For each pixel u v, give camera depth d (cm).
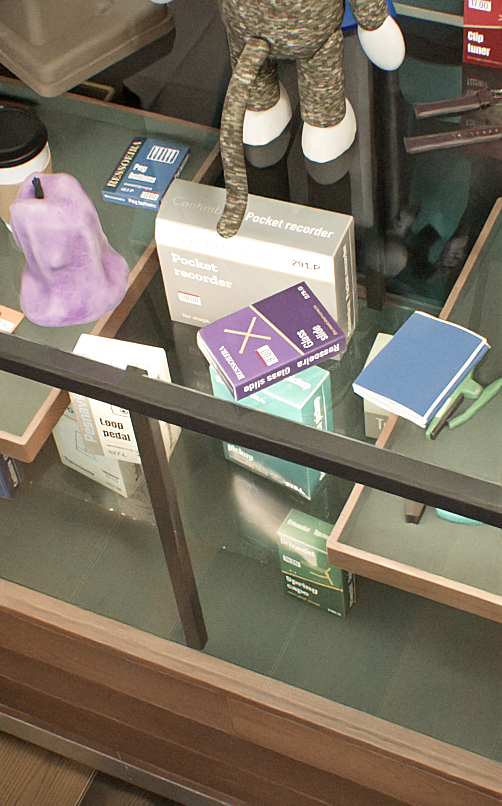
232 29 124.7
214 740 169.0
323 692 155.3
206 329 120.8
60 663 171.3
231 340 119.7
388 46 123.1
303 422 133.4
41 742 194.8
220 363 118.4
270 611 161.8
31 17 141.3
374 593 162.0
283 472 141.5
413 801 157.9
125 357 139.1
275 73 131.8
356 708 153.9
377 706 153.8
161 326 188.6
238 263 146.7
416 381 116.5
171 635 161.1
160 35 147.3
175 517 140.8
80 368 123.1
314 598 160.1
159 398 120.4
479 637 157.6
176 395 120.4
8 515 172.7
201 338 120.4
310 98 129.4
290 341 119.1
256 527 168.7
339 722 155.3
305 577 157.5
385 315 186.4
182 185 149.0
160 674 161.3
